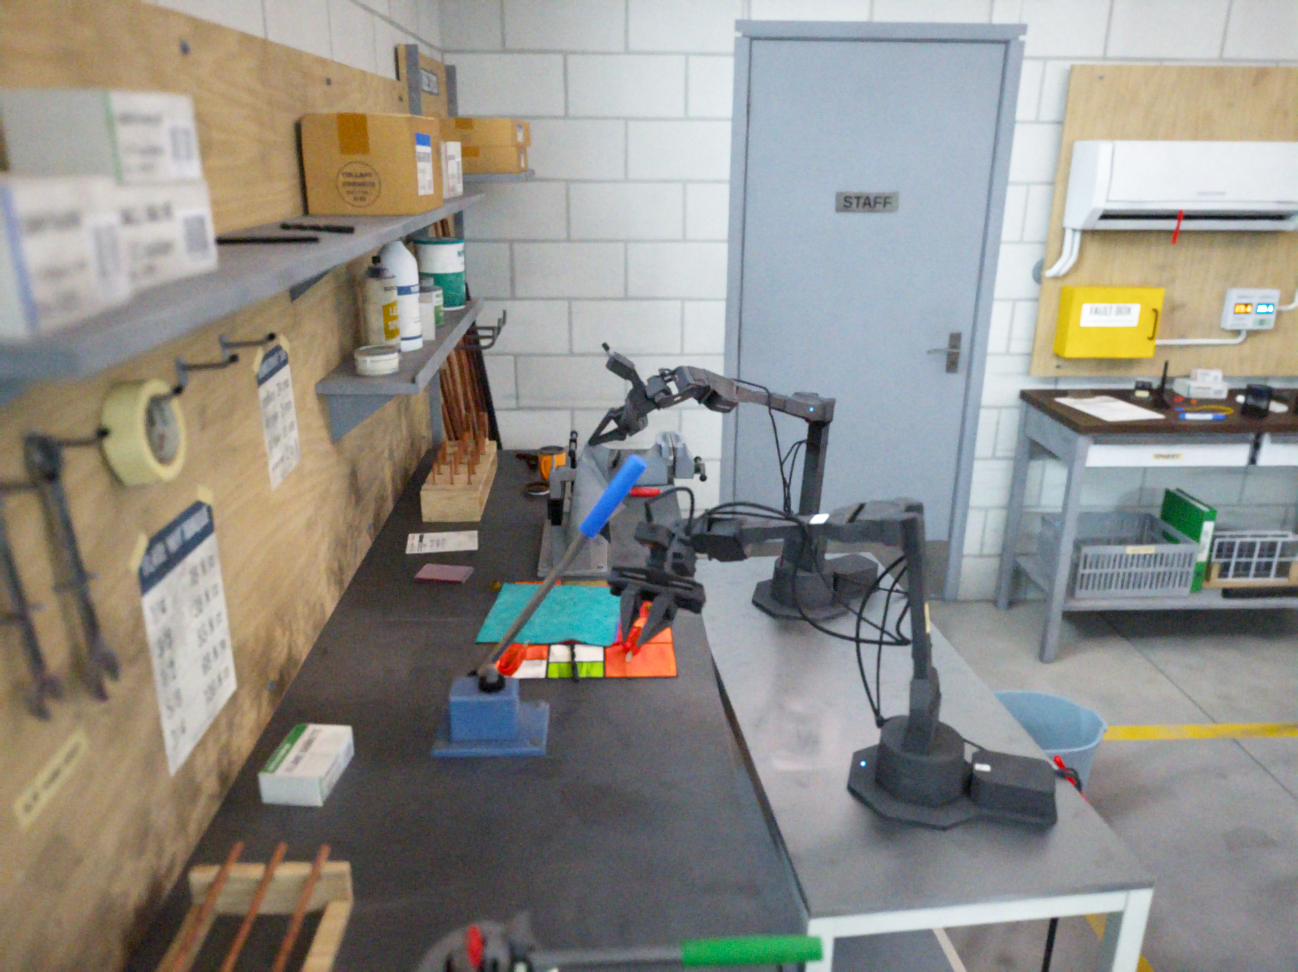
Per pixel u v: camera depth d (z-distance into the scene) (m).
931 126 3.349
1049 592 3.411
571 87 3.246
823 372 3.615
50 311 0.615
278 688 1.500
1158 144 3.145
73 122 0.756
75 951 0.925
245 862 1.174
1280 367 3.607
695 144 3.322
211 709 1.245
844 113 3.323
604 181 3.349
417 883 1.143
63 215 0.634
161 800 1.105
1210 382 3.512
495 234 3.390
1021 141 3.364
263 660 1.436
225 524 1.296
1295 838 2.592
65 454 0.914
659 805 1.282
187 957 1.016
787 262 3.479
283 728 1.444
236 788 1.309
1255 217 3.316
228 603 1.305
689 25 3.200
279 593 1.508
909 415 3.684
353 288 1.965
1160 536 3.636
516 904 1.112
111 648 0.946
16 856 0.834
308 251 1.082
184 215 0.859
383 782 1.323
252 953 1.042
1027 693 2.780
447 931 1.074
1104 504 3.822
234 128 1.338
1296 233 3.448
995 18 3.232
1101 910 1.318
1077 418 3.222
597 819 1.254
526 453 2.691
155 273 0.812
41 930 0.870
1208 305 3.519
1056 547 3.356
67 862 0.912
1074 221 3.315
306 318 1.654
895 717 1.532
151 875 1.079
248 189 1.389
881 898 1.274
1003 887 1.294
